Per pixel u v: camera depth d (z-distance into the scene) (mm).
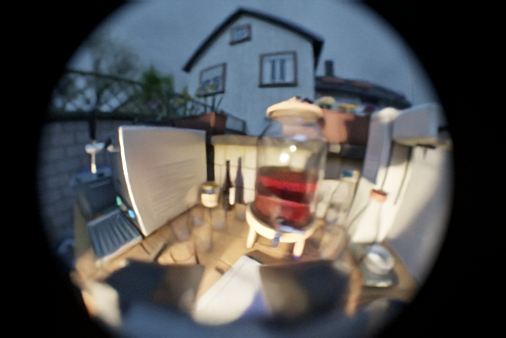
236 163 661
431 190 142
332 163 469
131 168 272
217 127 721
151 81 5135
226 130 3139
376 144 250
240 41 3523
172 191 435
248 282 229
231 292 202
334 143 416
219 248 348
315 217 296
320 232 413
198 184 585
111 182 441
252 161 622
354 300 144
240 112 4491
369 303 111
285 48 3086
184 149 466
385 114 195
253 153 608
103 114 682
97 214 360
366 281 164
